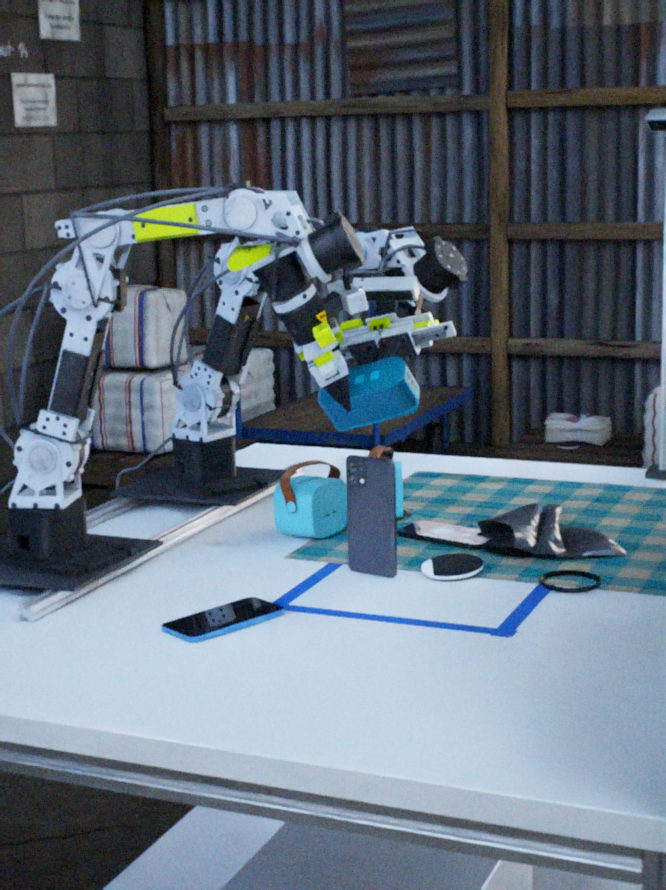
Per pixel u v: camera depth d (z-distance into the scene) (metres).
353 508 1.934
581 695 1.511
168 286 6.920
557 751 1.377
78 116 6.246
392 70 6.312
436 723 1.450
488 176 6.254
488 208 6.283
